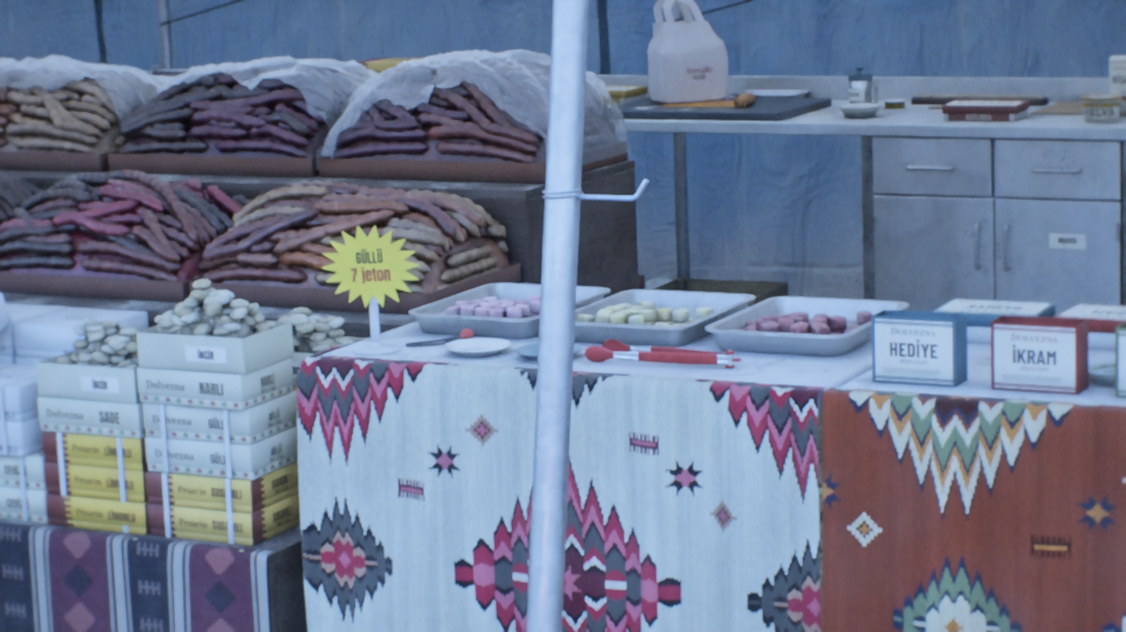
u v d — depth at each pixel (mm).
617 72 8294
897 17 7807
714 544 4149
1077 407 3840
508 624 4363
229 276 5294
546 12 8376
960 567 3946
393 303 5112
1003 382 3989
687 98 7421
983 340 4380
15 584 4858
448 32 8547
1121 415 3801
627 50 8260
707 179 8197
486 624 4372
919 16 7779
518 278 5416
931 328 4028
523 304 4668
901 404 3958
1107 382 4005
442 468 4348
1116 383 3906
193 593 4654
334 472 4470
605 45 8286
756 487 4085
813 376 4155
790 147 8054
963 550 3943
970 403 3911
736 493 4098
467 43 8525
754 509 4091
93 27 9213
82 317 5148
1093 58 7562
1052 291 6800
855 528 4026
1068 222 6746
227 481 4641
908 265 6975
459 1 8512
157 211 5475
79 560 4772
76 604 4786
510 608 4356
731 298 4723
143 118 5990
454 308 4651
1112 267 6713
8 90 6255
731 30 8061
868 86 7288
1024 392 3971
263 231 5277
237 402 4596
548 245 2990
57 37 9310
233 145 5869
